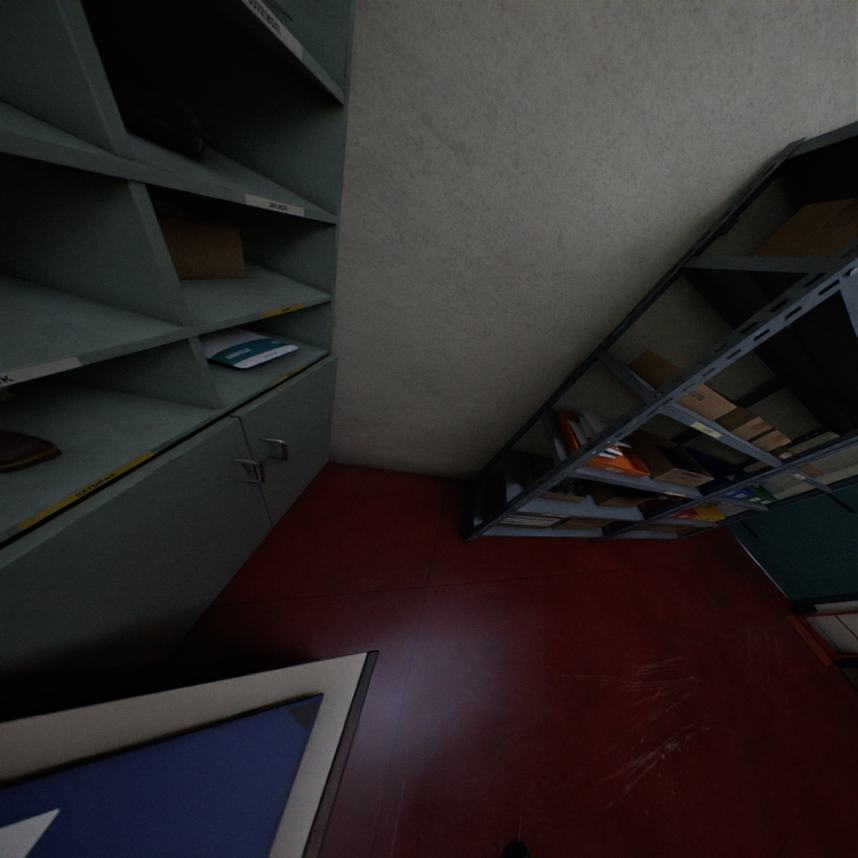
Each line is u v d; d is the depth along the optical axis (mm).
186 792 166
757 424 782
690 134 468
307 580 789
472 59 374
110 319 256
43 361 201
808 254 460
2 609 231
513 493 996
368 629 773
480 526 1056
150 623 437
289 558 808
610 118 438
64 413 303
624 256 619
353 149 425
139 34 304
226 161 356
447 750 670
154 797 160
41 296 239
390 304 631
